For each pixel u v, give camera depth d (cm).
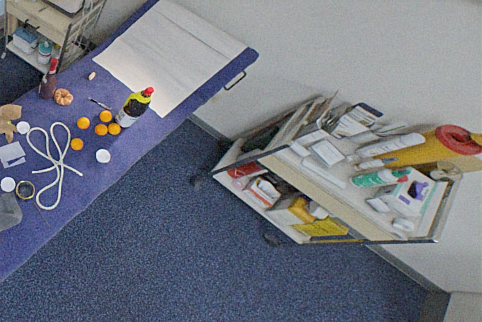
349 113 127.7
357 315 153.4
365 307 155.1
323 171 126.4
